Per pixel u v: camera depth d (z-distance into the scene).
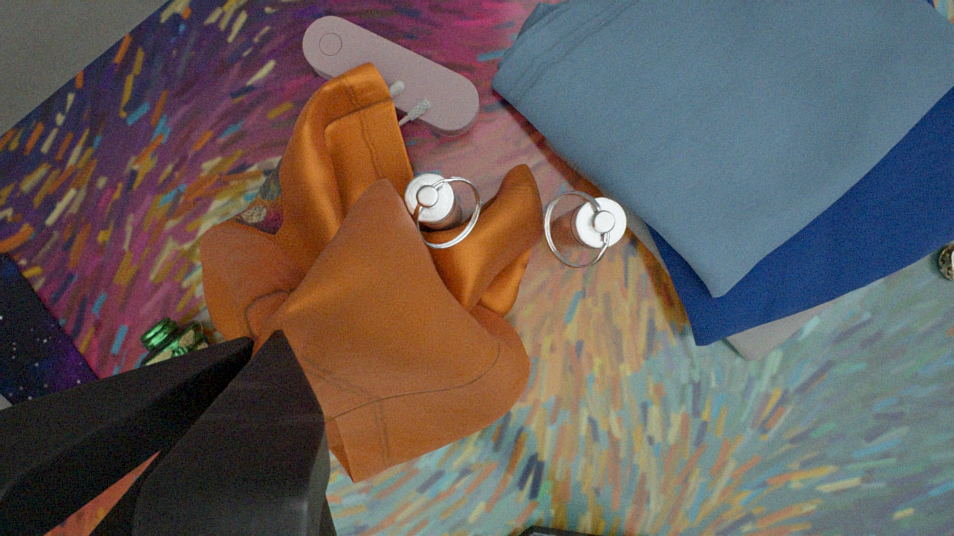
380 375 0.212
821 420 0.331
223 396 0.099
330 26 0.325
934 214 0.300
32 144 0.348
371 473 0.320
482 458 0.339
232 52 0.343
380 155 0.325
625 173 0.299
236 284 0.158
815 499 0.332
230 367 0.124
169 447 0.119
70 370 0.346
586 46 0.315
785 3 0.304
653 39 0.313
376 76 0.313
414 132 0.339
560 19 0.321
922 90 0.293
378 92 0.317
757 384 0.332
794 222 0.299
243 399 0.097
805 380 0.331
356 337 0.177
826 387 0.331
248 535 0.067
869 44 0.300
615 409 0.336
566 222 0.268
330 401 0.225
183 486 0.070
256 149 0.343
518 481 0.338
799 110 0.305
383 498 0.342
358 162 0.328
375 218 0.197
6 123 0.540
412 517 0.341
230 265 0.178
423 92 0.323
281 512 0.068
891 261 0.303
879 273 0.305
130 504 0.109
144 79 0.345
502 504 0.339
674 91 0.306
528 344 0.337
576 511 0.337
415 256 0.204
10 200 0.349
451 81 0.323
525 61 0.317
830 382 0.331
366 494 0.342
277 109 0.342
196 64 0.344
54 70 0.523
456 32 0.337
